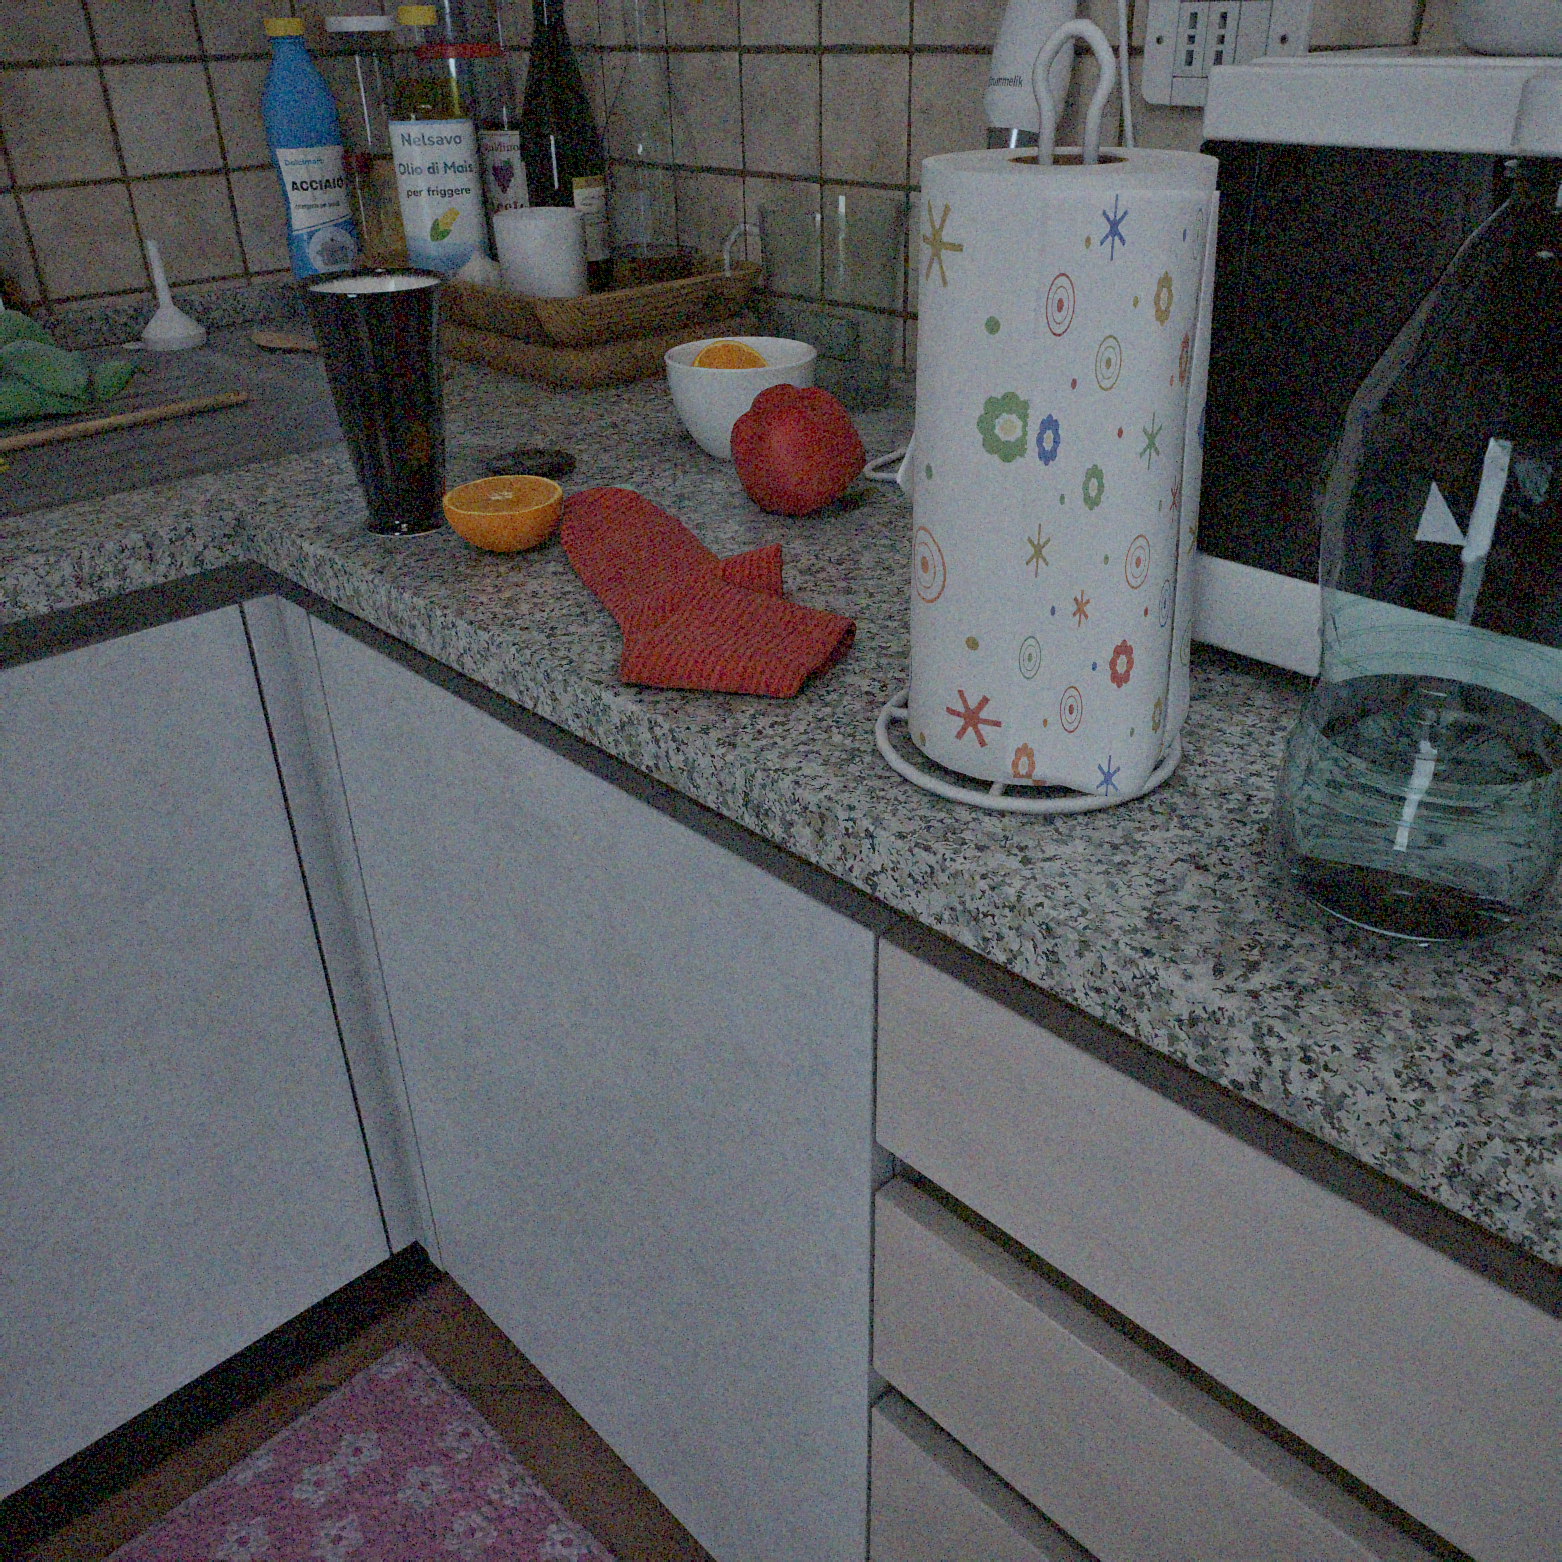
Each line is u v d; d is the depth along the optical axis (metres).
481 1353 1.351
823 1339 0.767
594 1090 0.873
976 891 0.511
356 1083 1.170
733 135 1.286
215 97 1.399
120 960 0.981
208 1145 1.087
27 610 0.839
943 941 0.594
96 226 1.362
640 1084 0.821
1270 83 0.539
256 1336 1.189
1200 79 0.936
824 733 0.611
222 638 0.952
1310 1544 0.534
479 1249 1.158
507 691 0.725
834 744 0.602
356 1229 1.227
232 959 1.044
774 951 0.663
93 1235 1.042
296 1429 1.276
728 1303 0.840
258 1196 1.139
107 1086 1.008
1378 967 0.456
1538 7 0.495
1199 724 0.612
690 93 1.307
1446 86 0.495
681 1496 1.016
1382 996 0.443
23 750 0.884
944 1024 0.586
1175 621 0.525
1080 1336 0.598
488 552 0.827
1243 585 0.626
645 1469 1.052
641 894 0.738
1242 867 0.510
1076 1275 0.581
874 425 1.062
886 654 0.685
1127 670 0.515
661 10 1.298
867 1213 0.686
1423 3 0.835
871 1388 0.754
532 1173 1.004
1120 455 0.480
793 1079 0.692
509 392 1.179
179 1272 1.109
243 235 1.463
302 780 1.034
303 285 0.806
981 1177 0.605
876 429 1.052
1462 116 0.495
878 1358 0.729
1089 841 0.528
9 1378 1.034
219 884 1.015
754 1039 0.706
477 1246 1.159
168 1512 1.208
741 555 0.715
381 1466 1.242
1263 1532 0.552
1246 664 0.666
